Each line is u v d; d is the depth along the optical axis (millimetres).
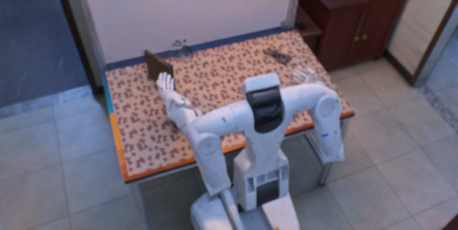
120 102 2047
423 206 2549
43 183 2554
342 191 2597
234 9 2279
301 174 2669
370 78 3292
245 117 1344
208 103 2065
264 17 2406
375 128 2950
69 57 3320
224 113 1336
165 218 2430
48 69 3220
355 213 2499
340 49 3109
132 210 2456
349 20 2901
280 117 1426
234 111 1340
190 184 2589
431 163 2766
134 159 1827
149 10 2080
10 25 3560
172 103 1703
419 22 2997
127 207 2468
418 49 3080
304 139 2859
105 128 2857
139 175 1775
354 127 2948
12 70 3197
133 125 1954
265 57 2311
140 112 2009
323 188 2606
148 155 1844
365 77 3297
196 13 2203
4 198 2476
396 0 2937
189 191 2555
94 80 2949
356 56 3249
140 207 1982
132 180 1767
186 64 2248
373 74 3324
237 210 2040
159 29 2191
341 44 3068
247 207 1643
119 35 2125
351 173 2689
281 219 2050
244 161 1561
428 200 2578
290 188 2597
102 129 2850
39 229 2356
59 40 3454
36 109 2946
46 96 3032
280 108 1420
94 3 1939
